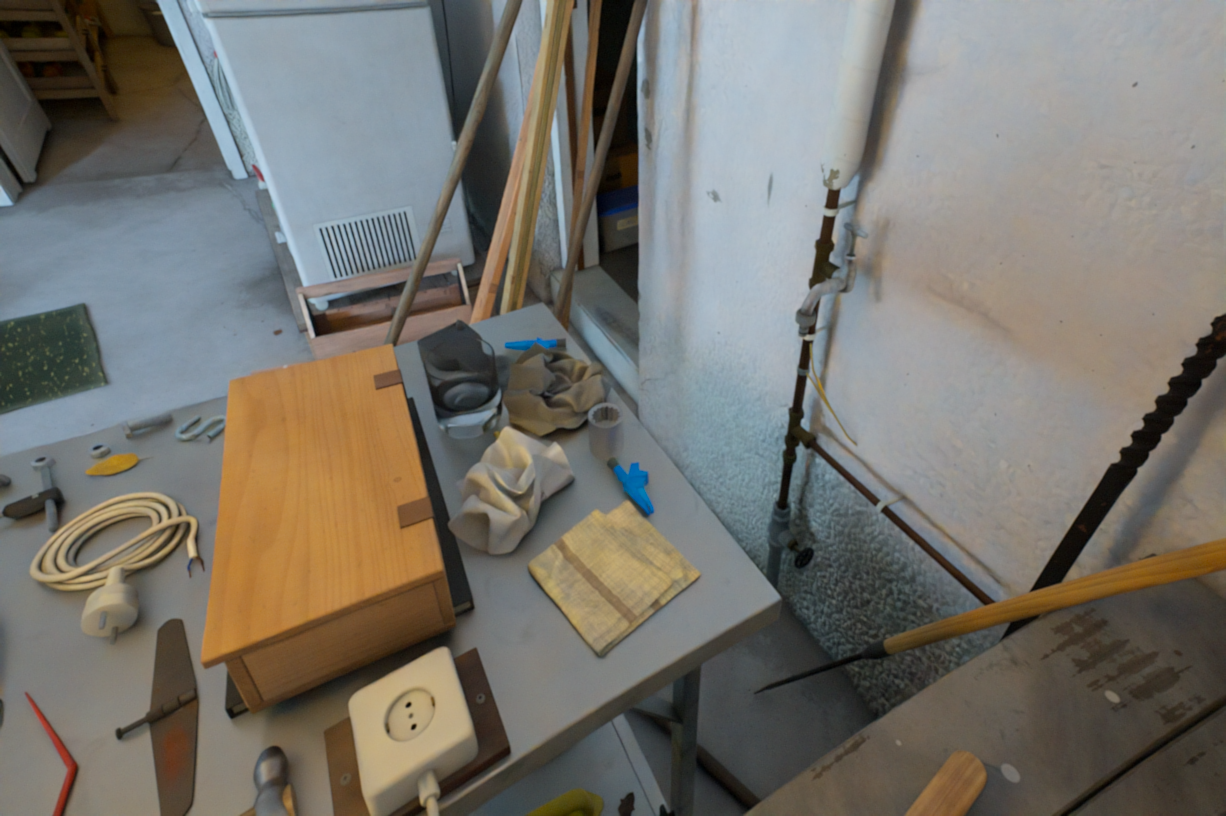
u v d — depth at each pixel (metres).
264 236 3.435
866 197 1.154
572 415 0.907
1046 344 0.961
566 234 2.751
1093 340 0.911
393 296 2.591
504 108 2.672
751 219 1.444
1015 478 1.060
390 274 2.320
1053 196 0.903
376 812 0.538
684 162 1.625
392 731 0.562
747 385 1.636
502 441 0.836
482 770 0.573
